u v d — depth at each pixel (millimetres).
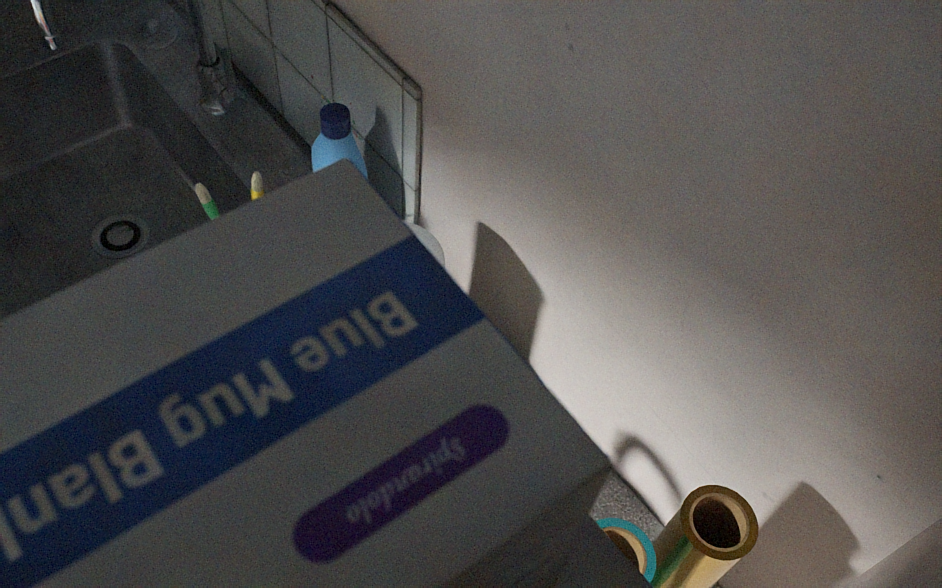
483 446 169
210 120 1315
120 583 150
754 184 630
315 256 192
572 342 969
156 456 164
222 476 162
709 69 610
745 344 729
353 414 171
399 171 1088
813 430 714
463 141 940
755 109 594
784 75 561
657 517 1016
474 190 975
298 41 1138
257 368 175
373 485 163
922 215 531
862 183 555
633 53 662
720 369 774
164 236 1401
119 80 1460
